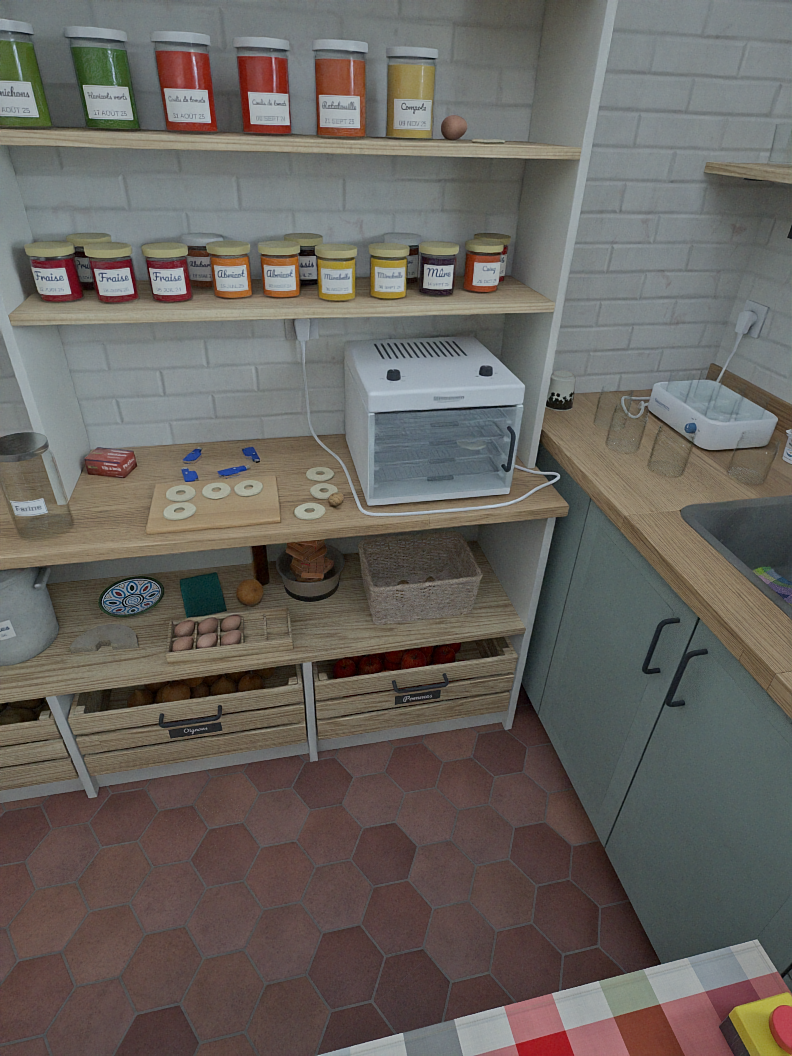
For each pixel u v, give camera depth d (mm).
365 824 1603
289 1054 1208
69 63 1133
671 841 1192
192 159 1253
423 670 1637
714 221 1554
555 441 1477
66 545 1202
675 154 1445
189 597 1677
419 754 1784
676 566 1074
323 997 1289
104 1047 1209
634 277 1592
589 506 1384
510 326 1547
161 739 1572
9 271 1127
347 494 1396
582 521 1421
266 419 1595
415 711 1725
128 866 1496
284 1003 1277
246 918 1408
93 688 1430
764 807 944
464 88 1284
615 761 1374
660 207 1506
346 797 1666
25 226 1230
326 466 1504
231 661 1496
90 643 1504
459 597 1611
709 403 1579
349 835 1578
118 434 1535
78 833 1560
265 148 1043
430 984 1313
